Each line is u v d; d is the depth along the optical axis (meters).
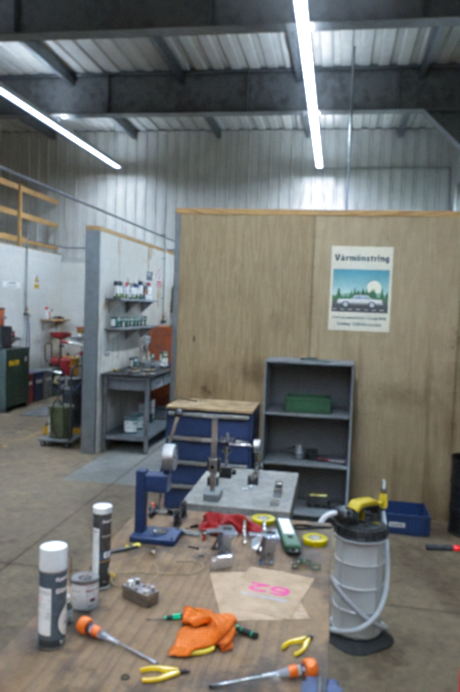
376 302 5.283
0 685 1.342
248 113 8.920
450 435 5.244
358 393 5.351
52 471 6.384
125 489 5.860
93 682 1.364
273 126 11.552
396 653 3.211
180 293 5.561
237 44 8.062
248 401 5.513
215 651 1.504
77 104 9.343
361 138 11.510
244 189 11.917
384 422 5.328
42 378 10.887
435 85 8.495
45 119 8.945
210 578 1.906
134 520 2.390
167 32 6.359
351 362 5.133
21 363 9.921
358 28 6.111
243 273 5.458
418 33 7.534
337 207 11.649
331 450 5.404
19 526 4.807
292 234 5.369
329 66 8.611
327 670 1.442
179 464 5.127
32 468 6.469
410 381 5.274
